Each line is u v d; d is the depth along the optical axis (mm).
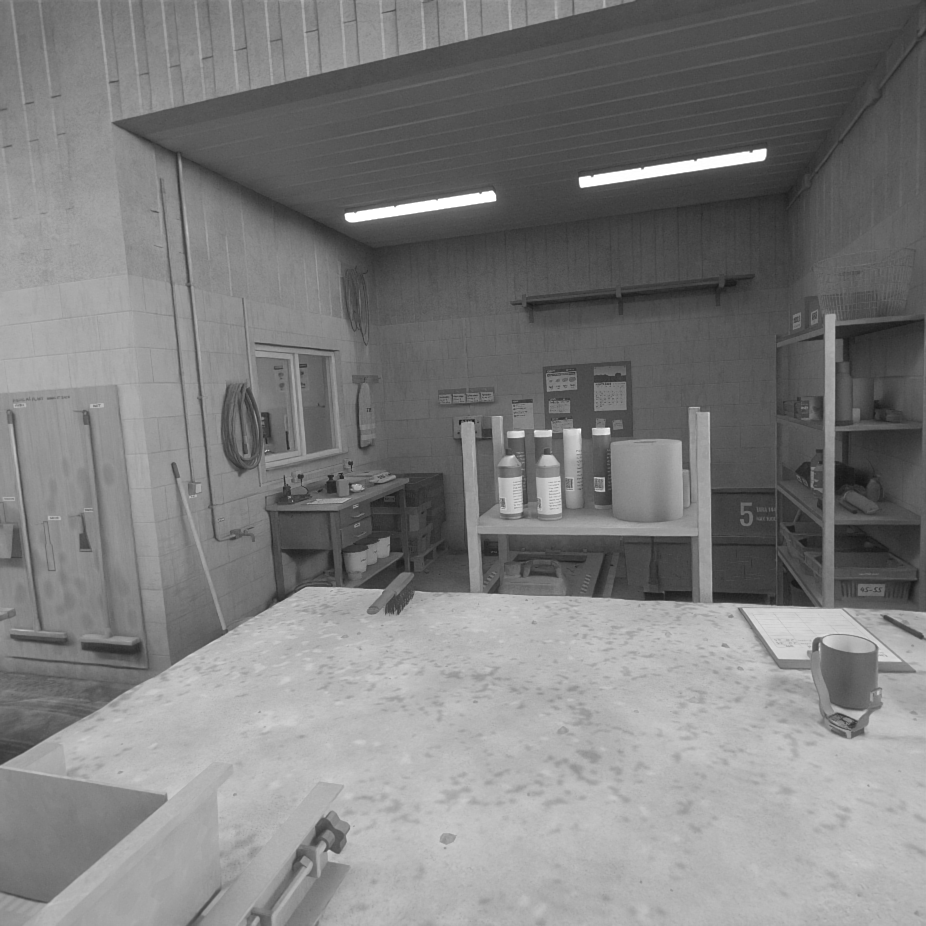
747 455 5690
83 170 3450
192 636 3853
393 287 6484
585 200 5267
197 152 3823
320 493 5067
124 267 3446
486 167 4359
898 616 1368
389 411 6659
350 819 805
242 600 4323
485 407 6349
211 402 4070
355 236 5996
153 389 3601
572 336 6017
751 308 5540
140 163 3550
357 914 657
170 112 3291
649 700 1064
